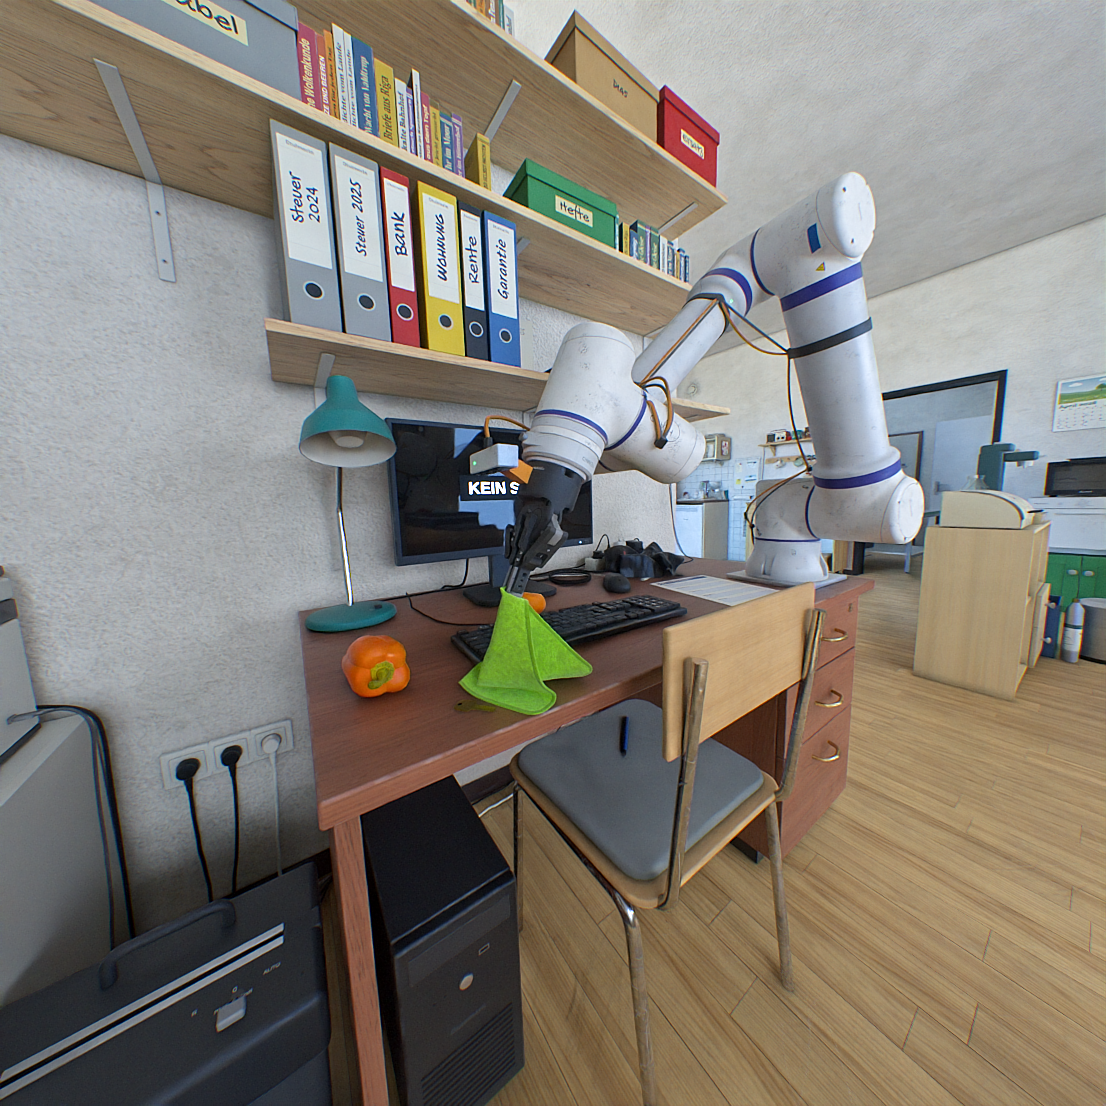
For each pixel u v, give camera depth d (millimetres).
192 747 814
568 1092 607
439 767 367
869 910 859
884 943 795
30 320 654
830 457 836
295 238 616
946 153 2248
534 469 457
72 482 695
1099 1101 584
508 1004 597
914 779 1242
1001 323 3241
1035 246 3063
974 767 1288
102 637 732
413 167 706
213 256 776
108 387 710
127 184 704
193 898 841
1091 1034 656
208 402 790
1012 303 3184
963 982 729
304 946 489
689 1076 621
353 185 652
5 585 612
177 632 791
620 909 523
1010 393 3237
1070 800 1143
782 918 721
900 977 739
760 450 4969
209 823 846
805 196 2546
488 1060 584
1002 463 2071
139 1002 437
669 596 922
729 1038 663
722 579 1084
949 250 3167
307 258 627
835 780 1078
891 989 722
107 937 687
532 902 895
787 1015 690
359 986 370
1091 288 2874
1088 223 2858
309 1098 448
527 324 1012
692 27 1609
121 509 732
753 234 748
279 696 901
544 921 854
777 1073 621
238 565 839
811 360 762
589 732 843
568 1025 685
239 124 618
